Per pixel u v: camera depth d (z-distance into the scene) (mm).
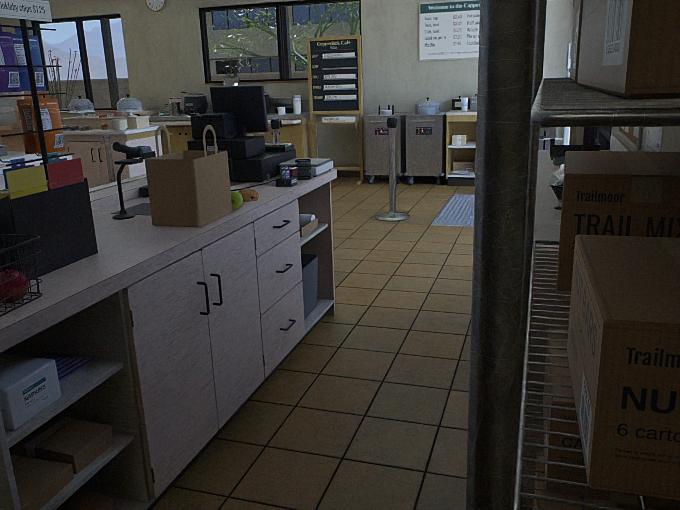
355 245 5168
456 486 2118
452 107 7763
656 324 550
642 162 1198
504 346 316
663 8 371
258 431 2490
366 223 5923
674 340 548
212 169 2268
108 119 6574
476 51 7692
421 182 8042
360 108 7906
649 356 558
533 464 1806
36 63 2135
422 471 2207
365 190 7621
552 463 655
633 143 2674
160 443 1948
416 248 5016
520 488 617
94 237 1896
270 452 2348
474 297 319
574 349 798
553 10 7326
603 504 1401
